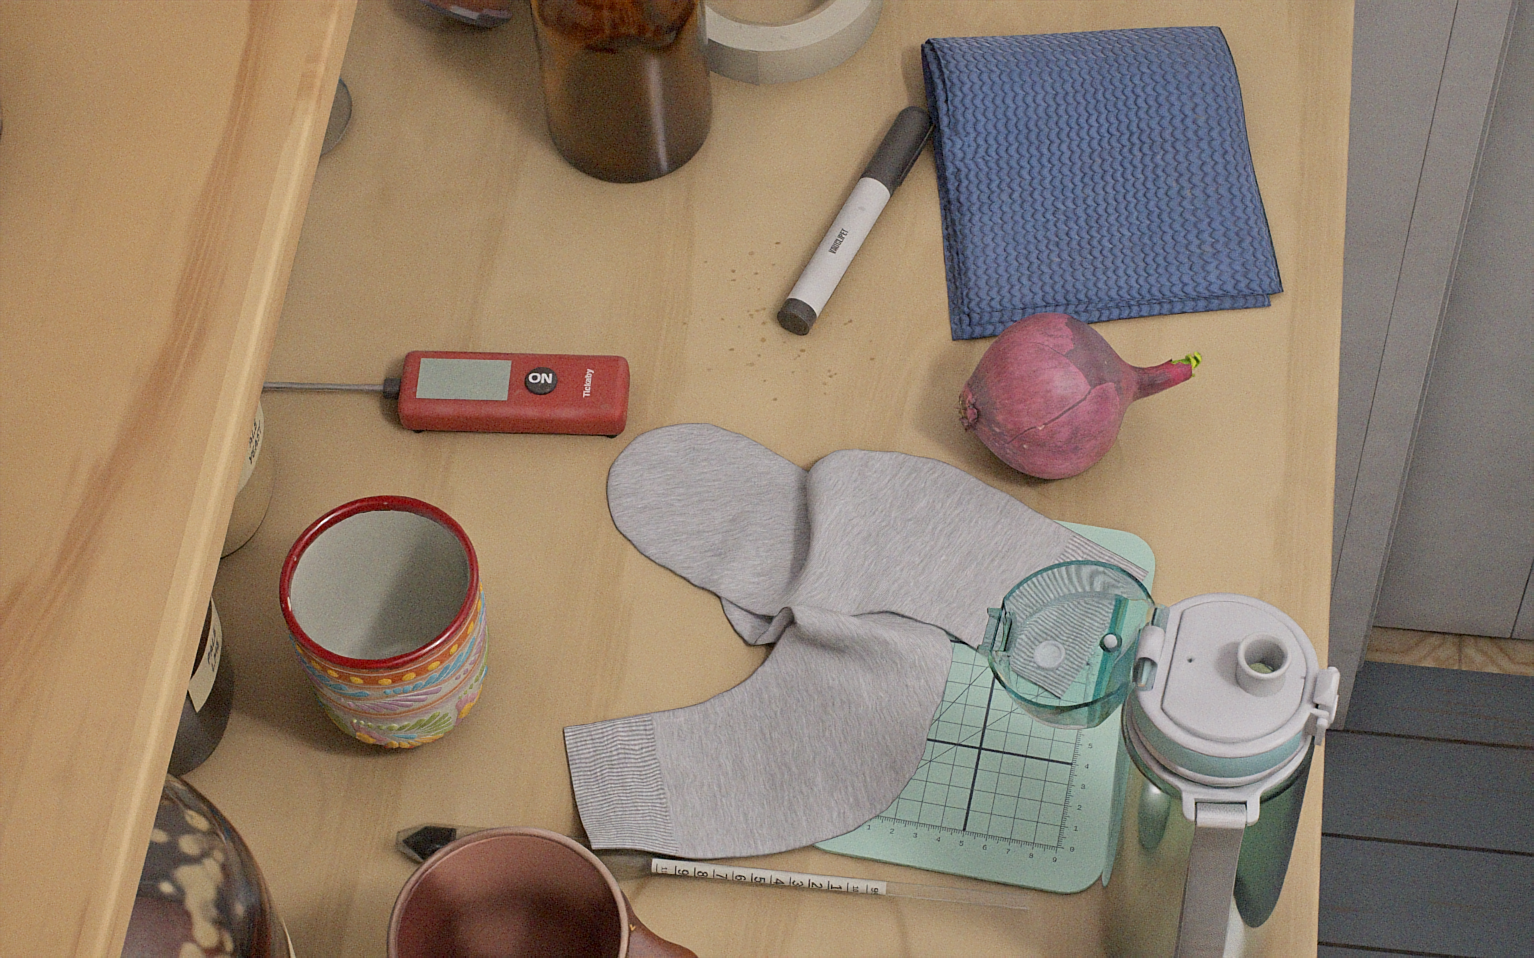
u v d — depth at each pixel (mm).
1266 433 1529
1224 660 1215
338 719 1418
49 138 953
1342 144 1618
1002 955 1394
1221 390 1543
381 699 1388
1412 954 2341
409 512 1410
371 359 1568
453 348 1570
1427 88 1831
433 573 1445
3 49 972
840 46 1644
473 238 1605
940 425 1538
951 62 1612
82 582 873
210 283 924
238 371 908
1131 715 1234
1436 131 1860
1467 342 2163
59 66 968
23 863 830
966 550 1495
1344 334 2030
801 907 1409
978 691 1459
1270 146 1618
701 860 1422
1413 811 2400
